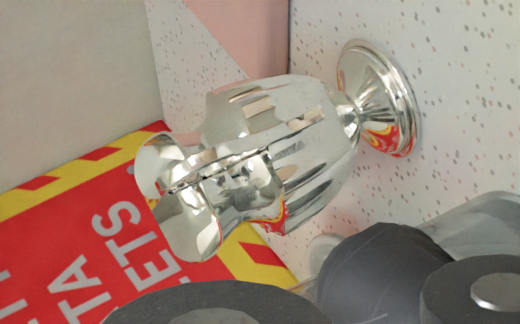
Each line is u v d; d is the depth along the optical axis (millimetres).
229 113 385
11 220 651
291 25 468
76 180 671
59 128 666
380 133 413
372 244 133
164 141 401
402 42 389
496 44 337
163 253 624
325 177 387
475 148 376
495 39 336
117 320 76
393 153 419
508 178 364
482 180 381
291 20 465
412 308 123
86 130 679
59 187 668
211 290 80
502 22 329
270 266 611
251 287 80
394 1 381
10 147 653
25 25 605
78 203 657
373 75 403
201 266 615
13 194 667
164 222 427
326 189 389
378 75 400
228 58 552
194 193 414
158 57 657
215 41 558
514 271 123
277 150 374
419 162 418
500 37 333
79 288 610
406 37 385
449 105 379
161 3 608
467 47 352
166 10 606
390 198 454
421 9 368
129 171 673
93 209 653
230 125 383
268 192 381
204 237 406
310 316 75
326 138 386
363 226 492
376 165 453
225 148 346
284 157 376
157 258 621
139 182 417
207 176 371
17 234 643
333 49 442
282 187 376
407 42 386
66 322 593
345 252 135
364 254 132
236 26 480
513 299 117
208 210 412
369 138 425
